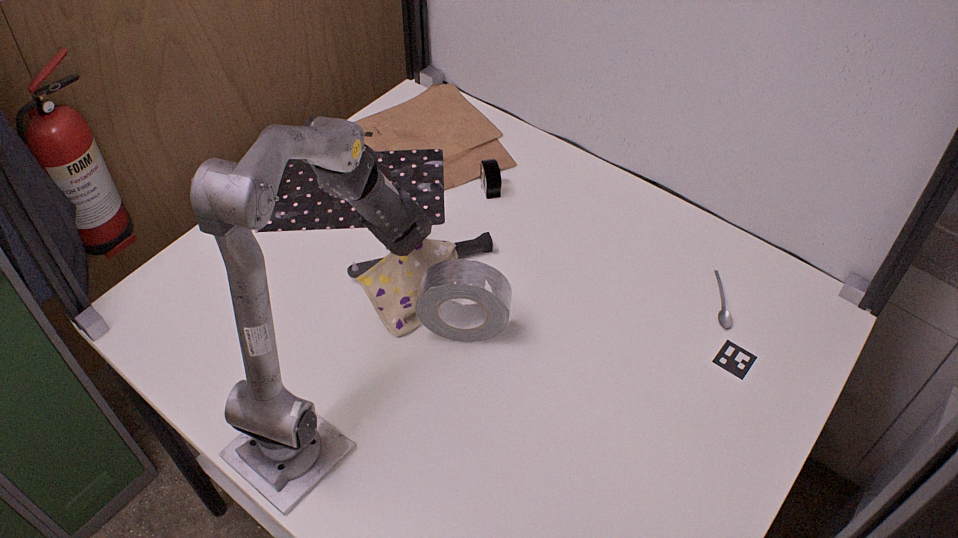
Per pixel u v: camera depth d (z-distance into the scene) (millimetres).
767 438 1092
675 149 1382
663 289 1283
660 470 1059
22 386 1392
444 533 994
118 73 1719
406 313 1214
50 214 1315
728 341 1211
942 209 1041
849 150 1140
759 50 1137
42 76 1448
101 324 1188
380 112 1596
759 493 1033
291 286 1277
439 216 1390
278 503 1007
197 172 747
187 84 1912
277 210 1398
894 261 1154
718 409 1126
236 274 810
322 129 912
